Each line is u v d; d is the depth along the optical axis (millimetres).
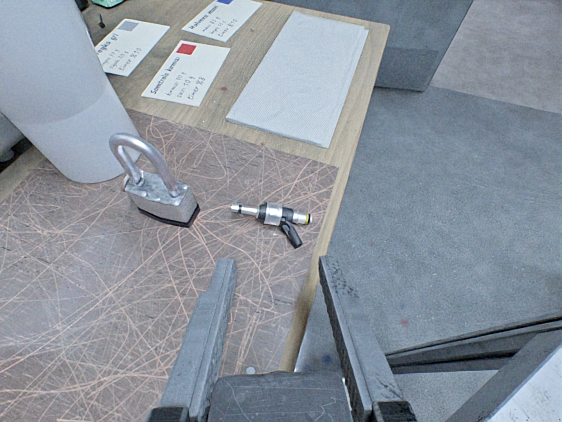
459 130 1614
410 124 1630
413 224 1303
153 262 250
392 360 681
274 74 380
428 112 1684
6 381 204
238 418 62
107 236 261
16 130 287
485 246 1255
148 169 301
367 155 1505
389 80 1723
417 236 1272
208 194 287
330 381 69
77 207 276
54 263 248
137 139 192
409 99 1739
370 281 1165
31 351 213
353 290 149
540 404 230
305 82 374
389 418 90
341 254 1221
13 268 245
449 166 1480
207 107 352
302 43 419
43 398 199
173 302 233
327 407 63
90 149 257
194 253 255
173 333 222
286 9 476
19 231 262
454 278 1179
